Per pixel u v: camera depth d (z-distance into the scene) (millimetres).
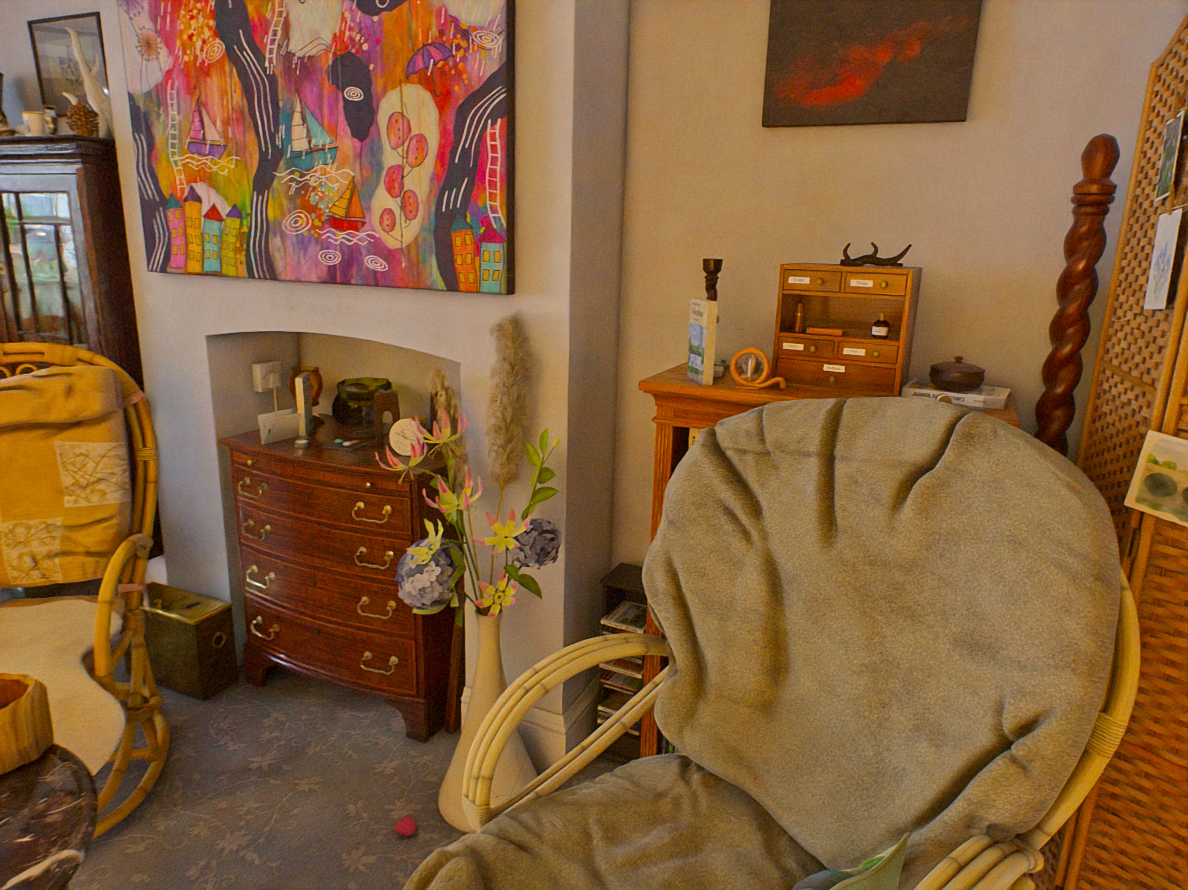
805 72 1771
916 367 1836
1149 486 1228
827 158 1818
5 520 1995
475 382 2000
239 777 2127
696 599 1477
